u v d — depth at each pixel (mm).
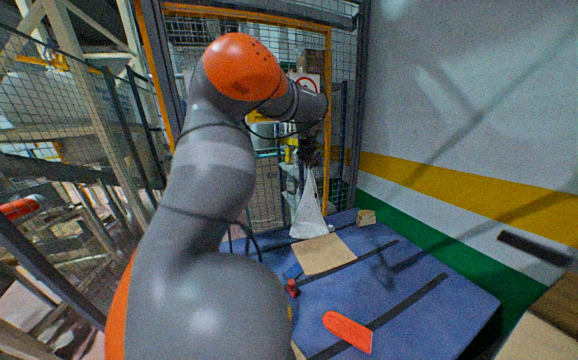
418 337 377
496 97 395
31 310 1069
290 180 1661
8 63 969
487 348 450
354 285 555
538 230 356
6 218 526
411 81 626
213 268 167
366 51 793
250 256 729
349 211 1077
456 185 538
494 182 433
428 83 564
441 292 485
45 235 1436
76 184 1569
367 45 782
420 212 697
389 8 630
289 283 521
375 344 376
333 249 743
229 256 199
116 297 138
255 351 125
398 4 590
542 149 333
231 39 209
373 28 733
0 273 785
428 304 455
